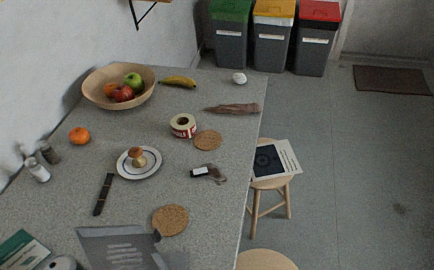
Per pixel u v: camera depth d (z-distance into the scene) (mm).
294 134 2094
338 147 2019
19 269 682
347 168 1898
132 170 916
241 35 2358
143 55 1644
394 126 2169
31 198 848
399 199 1749
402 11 2512
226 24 2304
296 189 1783
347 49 2834
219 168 934
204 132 1031
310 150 1996
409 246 1556
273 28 2275
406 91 2438
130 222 804
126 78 1124
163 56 1917
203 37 2778
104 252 546
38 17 927
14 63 863
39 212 818
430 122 2205
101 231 585
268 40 2358
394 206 1716
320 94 2406
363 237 1584
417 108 2311
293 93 2408
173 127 983
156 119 1080
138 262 578
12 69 859
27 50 901
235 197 864
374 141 2063
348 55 2812
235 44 2428
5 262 643
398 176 1863
